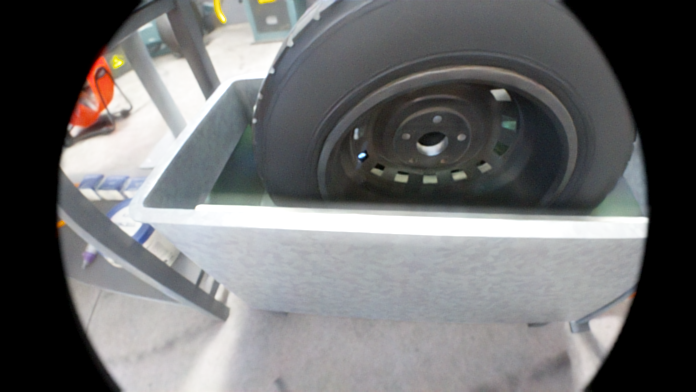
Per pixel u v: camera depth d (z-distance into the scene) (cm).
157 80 116.1
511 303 50.2
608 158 31.7
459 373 70.3
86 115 156.3
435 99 43.3
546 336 73.6
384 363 73.8
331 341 78.6
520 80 26.3
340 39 24.5
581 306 50.9
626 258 33.0
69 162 155.8
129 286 75.2
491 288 44.2
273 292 56.0
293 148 36.4
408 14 22.0
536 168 43.4
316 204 47.3
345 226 30.7
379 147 53.9
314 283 48.9
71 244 87.0
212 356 77.0
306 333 80.6
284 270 45.0
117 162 145.9
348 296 53.4
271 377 72.9
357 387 70.2
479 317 59.4
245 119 66.0
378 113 48.8
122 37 40.5
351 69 26.8
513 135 46.5
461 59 25.3
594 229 27.9
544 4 19.3
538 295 45.9
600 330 71.4
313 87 28.8
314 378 72.3
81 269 79.6
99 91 145.3
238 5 295.9
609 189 36.8
